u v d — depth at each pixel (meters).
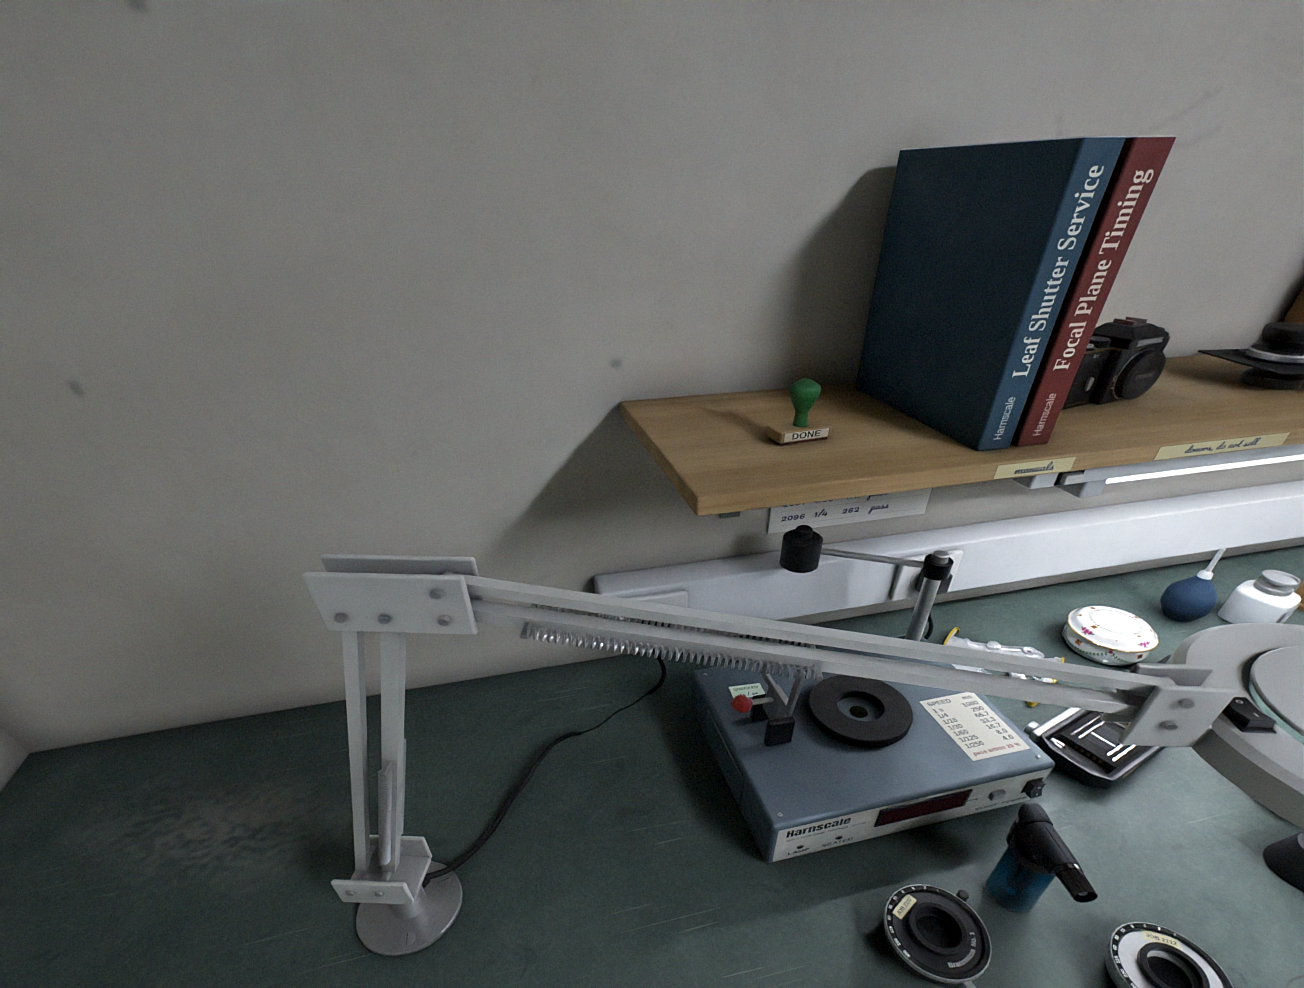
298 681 0.775
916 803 0.595
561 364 0.619
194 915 0.576
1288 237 0.732
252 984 0.527
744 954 0.541
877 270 0.609
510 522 0.712
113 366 0.530
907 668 0.357
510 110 0.490
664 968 0.532
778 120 0.538
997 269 0.473
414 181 0.503
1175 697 0.346
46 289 0.490
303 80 0.453
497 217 0.531
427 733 0.757
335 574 0.324
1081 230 0.430
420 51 0.458
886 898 0.581
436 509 0.680
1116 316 0.741
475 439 0.644
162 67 0.433
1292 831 0.640
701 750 0.731
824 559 0.809
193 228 0.488
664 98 0.509
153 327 0.520
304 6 0.432
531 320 0.588
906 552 0.827
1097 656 0.845
